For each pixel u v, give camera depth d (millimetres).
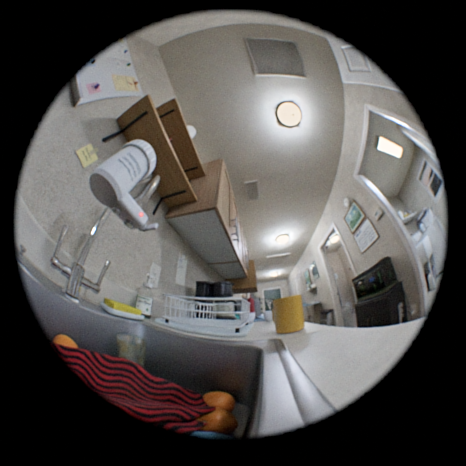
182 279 703
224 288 682
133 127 311
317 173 1413
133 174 128
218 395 55
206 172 890
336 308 1420
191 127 749
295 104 761
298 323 202
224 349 153
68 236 135
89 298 148
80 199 182
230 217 921
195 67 470
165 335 180
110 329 111
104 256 262
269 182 1597
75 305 61
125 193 123
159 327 213
